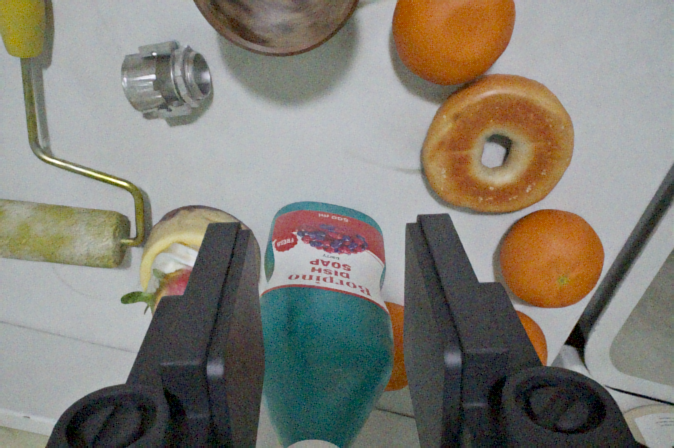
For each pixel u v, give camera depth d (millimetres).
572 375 73
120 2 368
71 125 406
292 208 417
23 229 404
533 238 395
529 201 395
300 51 291
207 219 416
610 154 407
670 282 647
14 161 419
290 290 335
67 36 378
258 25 313
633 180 416
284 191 425
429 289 88
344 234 392
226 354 78
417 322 99
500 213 430
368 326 322
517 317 93
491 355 74
